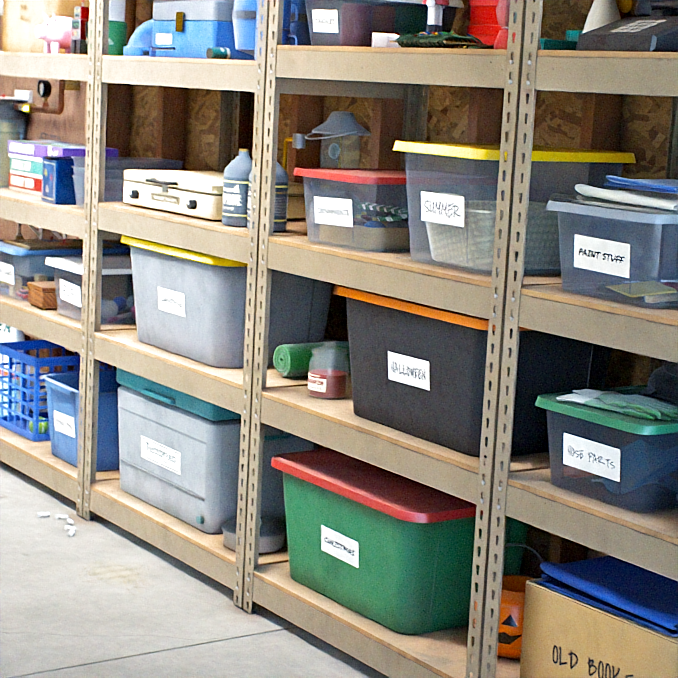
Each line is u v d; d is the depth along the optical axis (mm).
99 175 4640
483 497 3234
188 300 4278
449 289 3294
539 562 3962
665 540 2826
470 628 3285
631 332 2870
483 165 3974
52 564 4333
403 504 3563
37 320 4999
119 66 4463
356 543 3679
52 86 5913
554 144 3848
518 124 3092
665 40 2831
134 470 4621
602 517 2955
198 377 4176
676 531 2848
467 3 4093
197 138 5264
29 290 5144
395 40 3481
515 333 3127
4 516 4771
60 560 4372
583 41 2960
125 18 5143
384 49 3443
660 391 3184
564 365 3385
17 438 5292
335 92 3965
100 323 4716
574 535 3017
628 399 3070
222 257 4046
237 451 4283
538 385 3357
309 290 4288
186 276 4271
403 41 3457
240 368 4224
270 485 4366
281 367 4113
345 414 3706
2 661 3611
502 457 3176
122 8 4686
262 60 3843
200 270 4201
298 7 4159
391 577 3581
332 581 3785
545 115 3870
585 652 3092
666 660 2926
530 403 3357
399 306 3463
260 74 3854
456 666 3410
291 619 3855
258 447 3940
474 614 3272
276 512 4395
